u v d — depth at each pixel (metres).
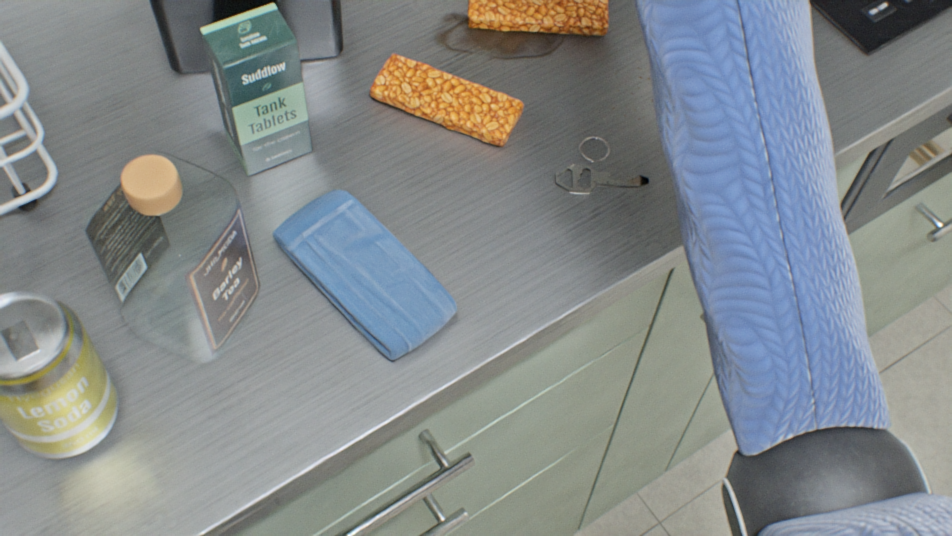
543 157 0.898
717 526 1.631
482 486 1.092
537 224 0.864
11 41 0.934
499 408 0.950
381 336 0.784
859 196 1.082
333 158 0.888
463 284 0.834
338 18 0.907
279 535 0.865
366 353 0.801
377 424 0.773
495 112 0.901
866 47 0.966
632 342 1.031
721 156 0.627
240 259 0.751
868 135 0.923
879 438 0.676
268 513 0.770
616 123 0.919
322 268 0.811
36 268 0.825
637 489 1.541
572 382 1.015
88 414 0.716
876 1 0.993
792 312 0.637
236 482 0.748
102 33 0.943
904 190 1.158
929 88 0.951
